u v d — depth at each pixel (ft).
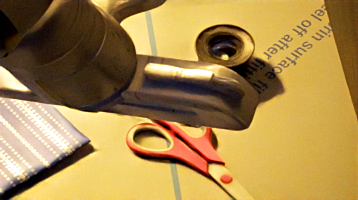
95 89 1.904
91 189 2.894
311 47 3.159
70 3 1.680
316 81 3.091
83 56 1.782
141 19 3.219
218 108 1.983
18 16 1.434
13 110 2.997
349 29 2.951
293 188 2.894
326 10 3.224
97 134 2.991
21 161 2.906
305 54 3.145
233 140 2.979
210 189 2.893
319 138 2.983
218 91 1.979
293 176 2.915
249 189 2.893
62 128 2.955
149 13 3.231
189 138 2.944
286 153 2.956
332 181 2.906
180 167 2.931
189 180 2.908
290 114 3.027
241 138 2.983
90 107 2.055
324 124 3.008
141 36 3.183
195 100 1.969
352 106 3.042
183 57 3.140
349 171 2.924
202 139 2.943
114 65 1.885
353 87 2.998
